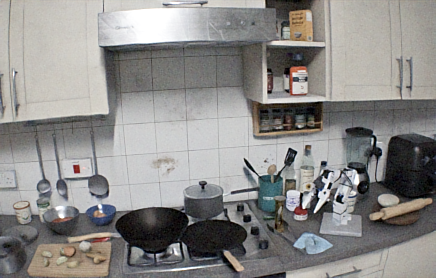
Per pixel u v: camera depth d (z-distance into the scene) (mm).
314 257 1187
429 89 1469
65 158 1532
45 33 1112
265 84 1329
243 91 1621
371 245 1227
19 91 1134
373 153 1661
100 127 1533
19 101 1142
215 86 1591
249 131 1672
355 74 1377
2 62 1092
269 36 1122
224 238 1269
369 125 1797
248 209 1624
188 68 1549
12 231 1320
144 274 1118
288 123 1644
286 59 1625
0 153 1457
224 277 1126
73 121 1463
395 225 1353
